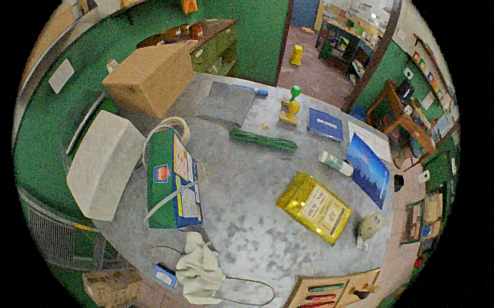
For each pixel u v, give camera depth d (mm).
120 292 316
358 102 1160
